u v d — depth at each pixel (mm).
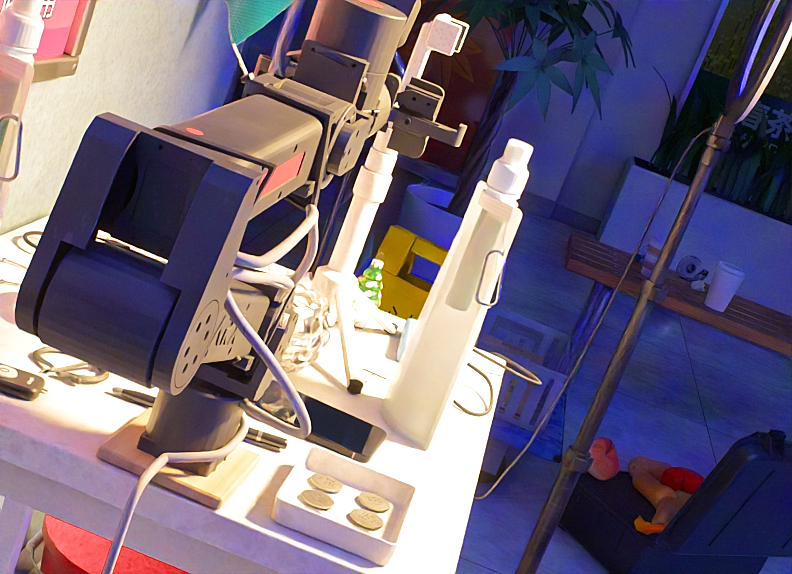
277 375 751
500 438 2950
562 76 3549
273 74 859
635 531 2766
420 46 1190
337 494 960
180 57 1756
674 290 3739
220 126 708
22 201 1398
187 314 617
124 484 877
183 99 1851
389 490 982
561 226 6583
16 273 1155
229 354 811
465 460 1118
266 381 899
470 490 1061
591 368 4314
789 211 6188
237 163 659
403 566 895
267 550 873
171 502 875
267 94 815
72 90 1412
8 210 1369
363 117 880
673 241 1655
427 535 954
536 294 5017
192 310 617
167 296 622
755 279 6167
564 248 6073
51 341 634
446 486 1051
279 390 1091
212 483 887
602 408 1717
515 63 3509
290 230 4603
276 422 855
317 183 828
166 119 1807
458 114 6358
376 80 898
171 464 890
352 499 961
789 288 6154
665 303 3642
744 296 6193
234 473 914
